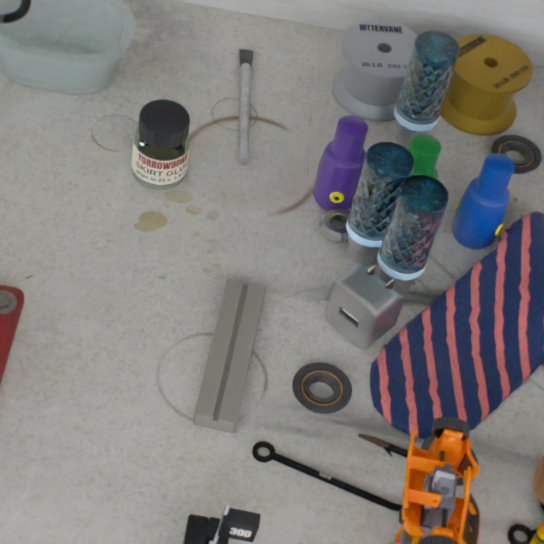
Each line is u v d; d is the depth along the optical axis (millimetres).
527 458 868
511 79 1021
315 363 883
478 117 1041
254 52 1071
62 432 835
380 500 829
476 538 734
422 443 850
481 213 943
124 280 914
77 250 924
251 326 889
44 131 989
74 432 836
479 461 862
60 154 977
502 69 1027
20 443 826
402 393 876
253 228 957
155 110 938
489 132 1045
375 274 946
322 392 879
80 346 876
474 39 1044
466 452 756
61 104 1008
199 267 929
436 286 947
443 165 1021
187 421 851
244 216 963
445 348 905
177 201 963
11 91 1009
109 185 965
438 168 1018
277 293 924
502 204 940
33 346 871
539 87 1090
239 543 804
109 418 845
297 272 938
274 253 946
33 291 898
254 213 966
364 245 925
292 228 962
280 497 827
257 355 890
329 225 956
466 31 1087
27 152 974
